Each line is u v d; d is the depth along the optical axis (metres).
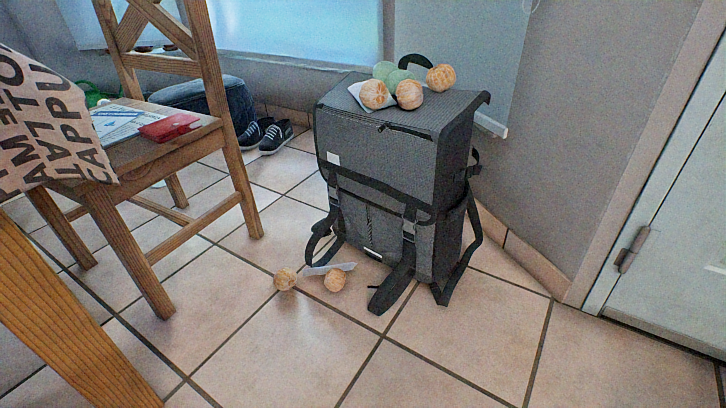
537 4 0.719
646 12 0.579
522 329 0.863
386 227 0.944
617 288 0.815
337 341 0.862
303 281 1.028
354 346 0.849
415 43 1.212
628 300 0.815
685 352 0.795
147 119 0.920
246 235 1.213
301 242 1.168
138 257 0.822
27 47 2.174
